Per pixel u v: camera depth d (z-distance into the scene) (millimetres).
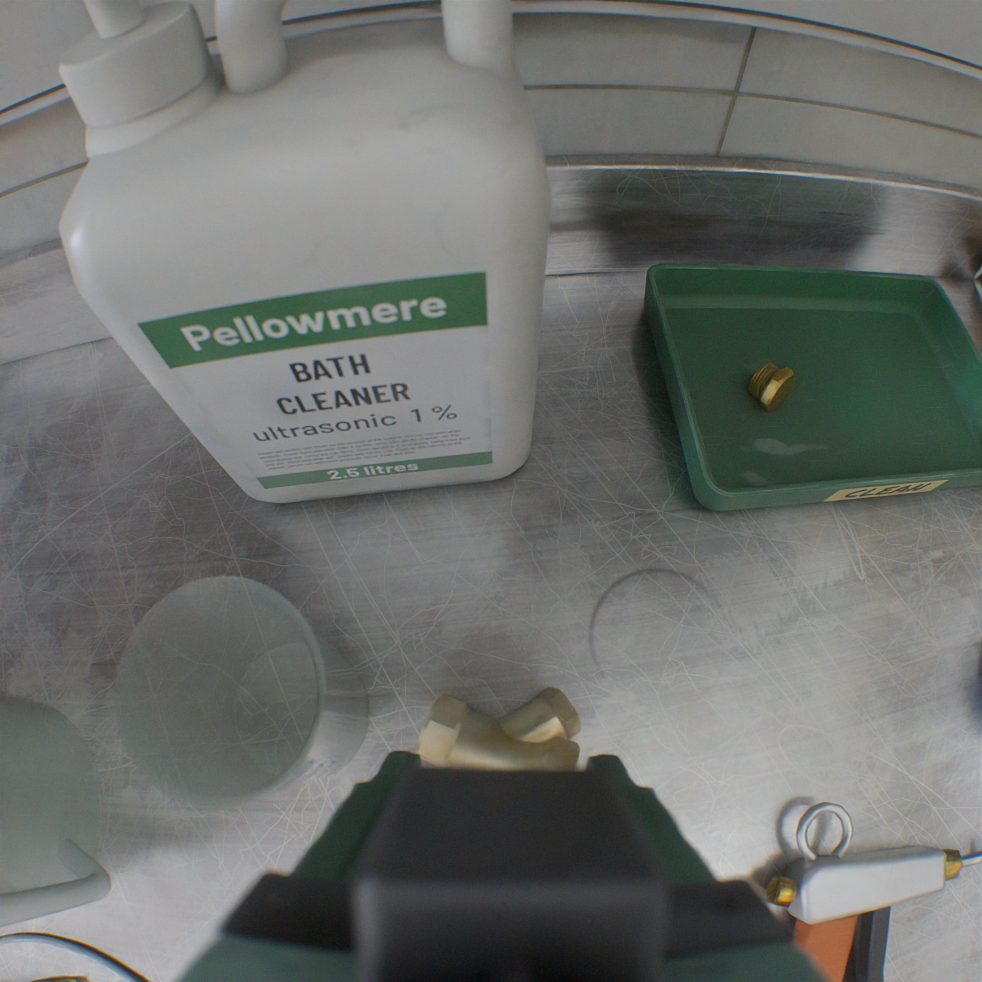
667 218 312
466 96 129
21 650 244
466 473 267
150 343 159
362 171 127
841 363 319
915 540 274
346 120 124
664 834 118
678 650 252
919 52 193
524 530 277
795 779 225
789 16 184
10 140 204
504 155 130
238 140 123
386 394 203
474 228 142
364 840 114
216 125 125
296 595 262
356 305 161
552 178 281
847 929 178
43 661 242
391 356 184
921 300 335
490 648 253
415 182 130
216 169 123
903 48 193
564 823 61
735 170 282
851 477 286
